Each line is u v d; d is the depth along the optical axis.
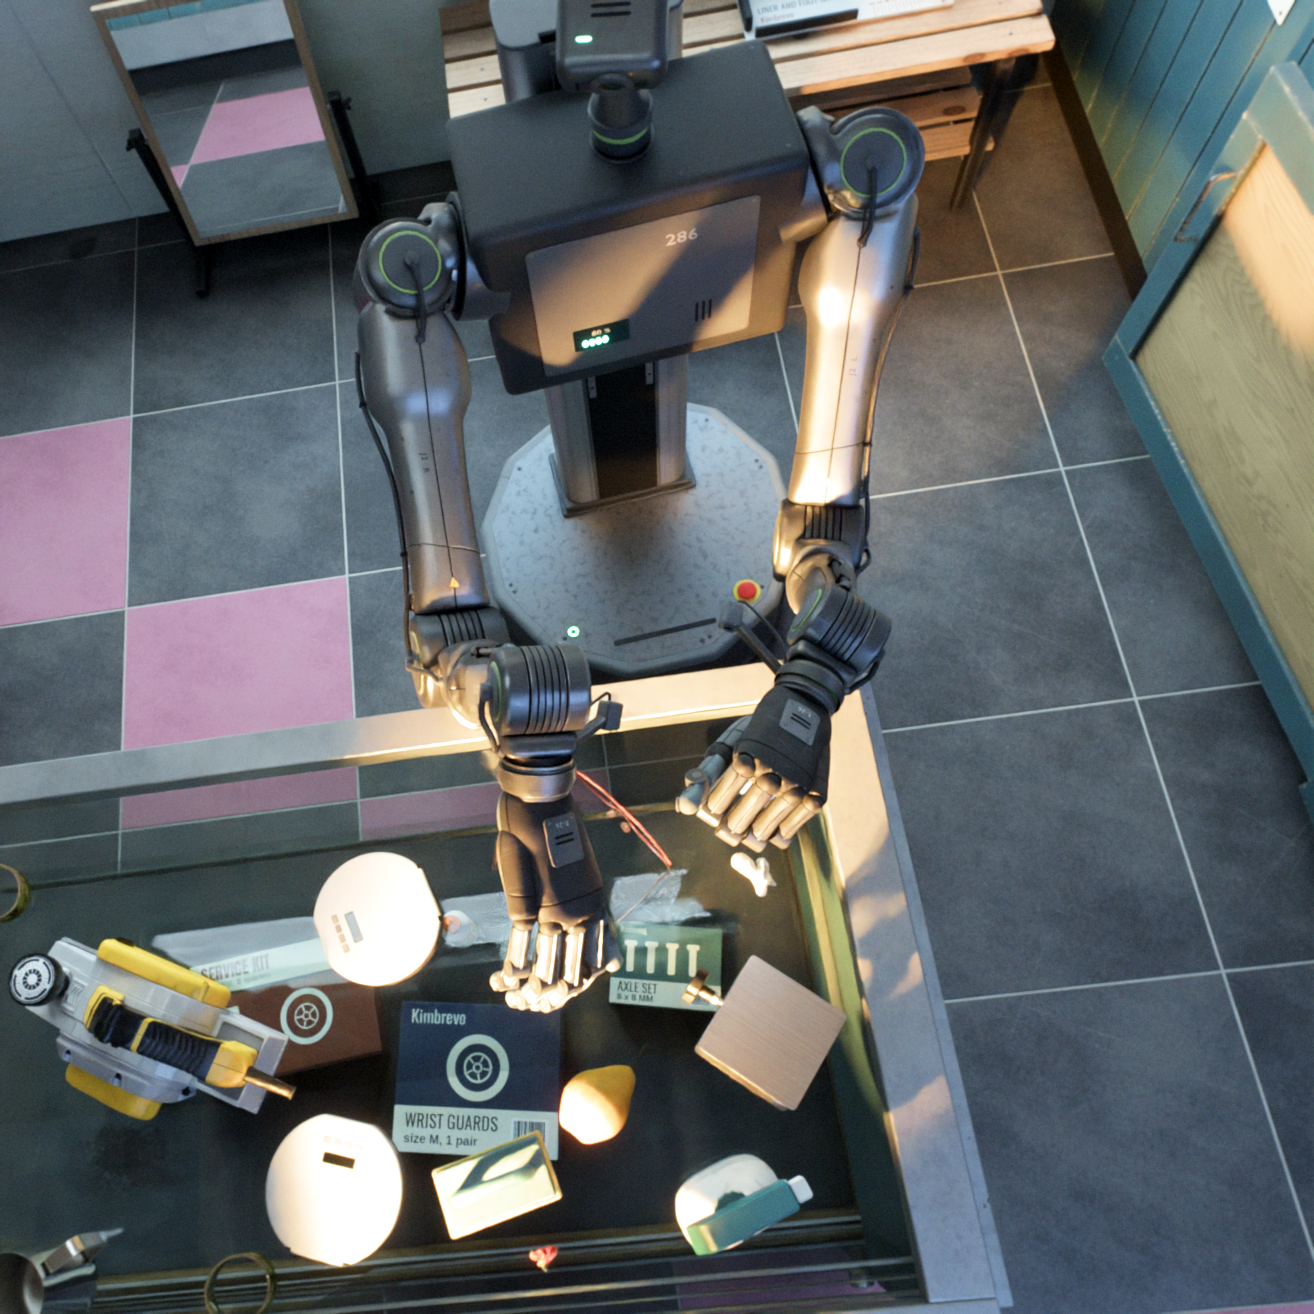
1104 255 2.506
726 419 2.197
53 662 2.502
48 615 2.546
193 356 2.748
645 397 1.866
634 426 1.940
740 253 1.280
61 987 1.168
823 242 1.263
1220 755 2.098
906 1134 1.101
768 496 2.124
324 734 1.330
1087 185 2.574
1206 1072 1.920
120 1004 1.085
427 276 1.231
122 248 2.900
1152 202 2.296
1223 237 1.846
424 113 2.717
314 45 2.518
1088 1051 1.956
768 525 2.103
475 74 2.339
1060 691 2.180
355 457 2.583
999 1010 1.997
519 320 1.315
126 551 2.578
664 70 1.023
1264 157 1.710
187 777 1.335
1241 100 1.962
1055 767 2.131
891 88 2.516
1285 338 1.759
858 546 1.344
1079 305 2.469
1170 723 2.130
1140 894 2.033
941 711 2.197
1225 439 1.967
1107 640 2.202
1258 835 2.041
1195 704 2.137
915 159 1.206
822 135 1.212
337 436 2.610
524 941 0.928
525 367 1.399
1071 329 2.451
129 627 2.507
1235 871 2.025
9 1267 1.137
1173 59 2.153
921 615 2.270
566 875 0.938
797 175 1.187
